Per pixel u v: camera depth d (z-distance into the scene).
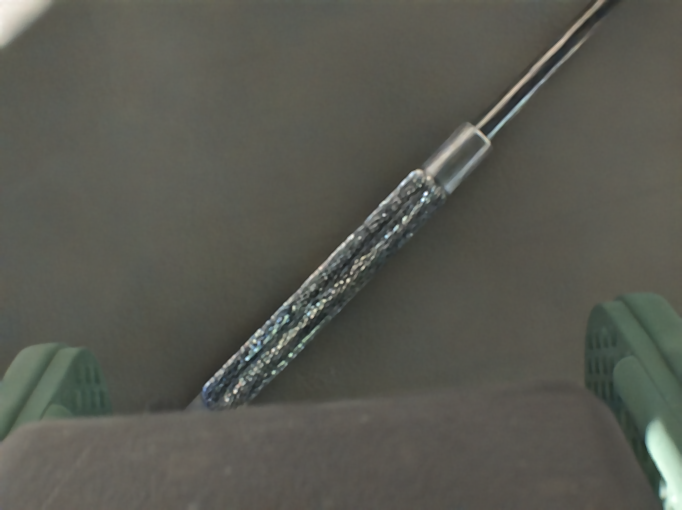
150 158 0.191
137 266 0.194
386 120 0.194
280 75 0.191
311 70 0.191
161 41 0.187
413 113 0.195
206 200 0.193
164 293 0.196
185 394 0.200
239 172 0.193
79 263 0.193
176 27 0.187
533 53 0.195
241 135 0.192
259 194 0.194
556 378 0.208
